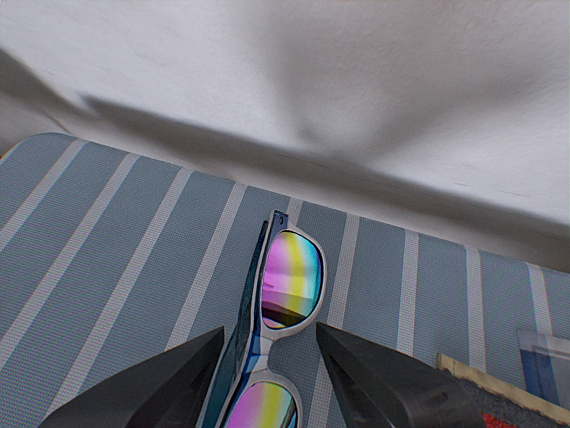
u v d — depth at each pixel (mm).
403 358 78
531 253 253
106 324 134
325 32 107
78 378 124
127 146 288
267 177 260
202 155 255
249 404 100
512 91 109
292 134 180
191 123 204
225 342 134
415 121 138
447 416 55
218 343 115
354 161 190
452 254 163
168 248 153
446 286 154
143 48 144
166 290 143
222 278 148
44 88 218
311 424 123
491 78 106
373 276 154
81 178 168
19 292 138
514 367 138
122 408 55
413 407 56
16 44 173
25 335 130
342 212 172
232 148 224
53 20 144
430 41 99
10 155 172
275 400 107
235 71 141
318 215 168
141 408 56
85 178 168
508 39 92
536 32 88
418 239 165
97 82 188
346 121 153
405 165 177
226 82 151
